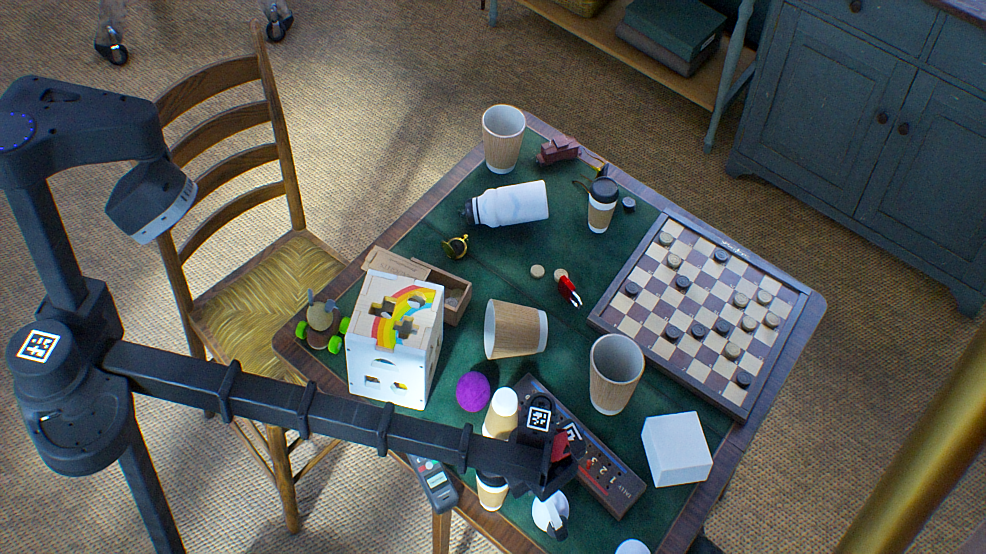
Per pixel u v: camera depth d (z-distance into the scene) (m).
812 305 1.902
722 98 3.103
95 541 2.257
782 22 2.776
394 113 3.298
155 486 1.597
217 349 2.087
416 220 1.975
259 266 2.230
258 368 2.042
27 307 2.672
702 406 1.730
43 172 1.078
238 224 2.923
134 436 1.483
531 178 2.077
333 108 3.292
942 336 2.831
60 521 2.282
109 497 2.329
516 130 2.072
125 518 2.298
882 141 2.765
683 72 3.204
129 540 2.264
